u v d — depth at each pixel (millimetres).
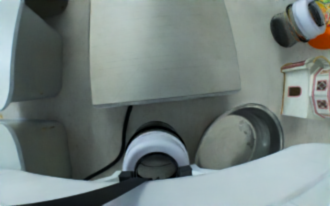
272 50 196
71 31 202
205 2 143
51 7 181
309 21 114
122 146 191
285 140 194
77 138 200
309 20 113
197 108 198
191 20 144
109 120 200
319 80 123
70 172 189
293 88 191
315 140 192
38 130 143
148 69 144
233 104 197
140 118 199
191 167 94
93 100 145
